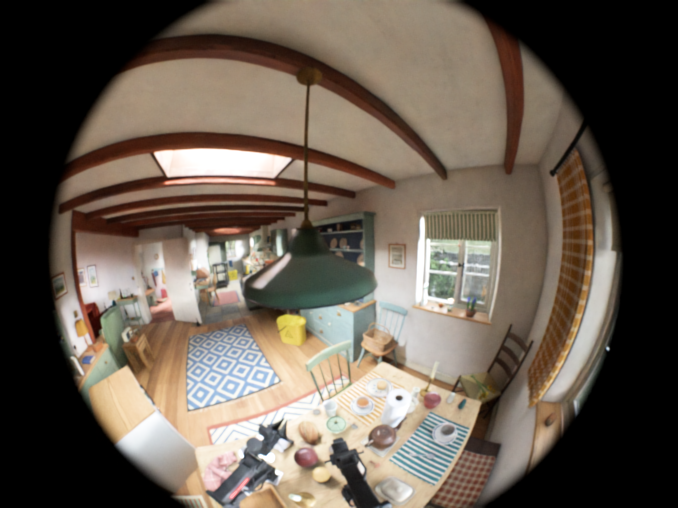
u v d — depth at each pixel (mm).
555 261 443
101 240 1126
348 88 415
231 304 4197
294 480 249
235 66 244
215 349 2096
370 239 2104
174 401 823
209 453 251
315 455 373
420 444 392
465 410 491
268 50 195
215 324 2945
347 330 2088
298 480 252
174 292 2663
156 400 664
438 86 357
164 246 2502
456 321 1367
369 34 174
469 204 1175
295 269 315
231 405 1135
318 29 158
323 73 335
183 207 1837
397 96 496
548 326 332
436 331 1551
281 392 1493
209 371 1564
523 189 703
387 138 905
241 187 1687
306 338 2750
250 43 150
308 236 371
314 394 1497
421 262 1775
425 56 218
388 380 913
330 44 230
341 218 2271
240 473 152
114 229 1049
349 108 625
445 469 189
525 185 676
